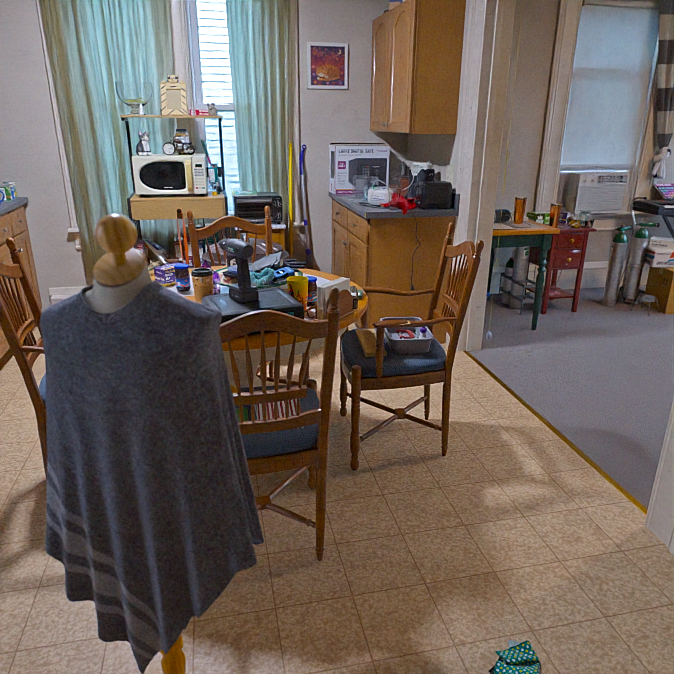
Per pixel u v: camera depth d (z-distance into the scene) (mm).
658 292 4726
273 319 1579
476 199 3525
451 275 2668
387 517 2244
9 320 1979
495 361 3709
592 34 4614
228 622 1770
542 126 4755
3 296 2114
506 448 2724
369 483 2453
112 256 1011
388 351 2536
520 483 2461
